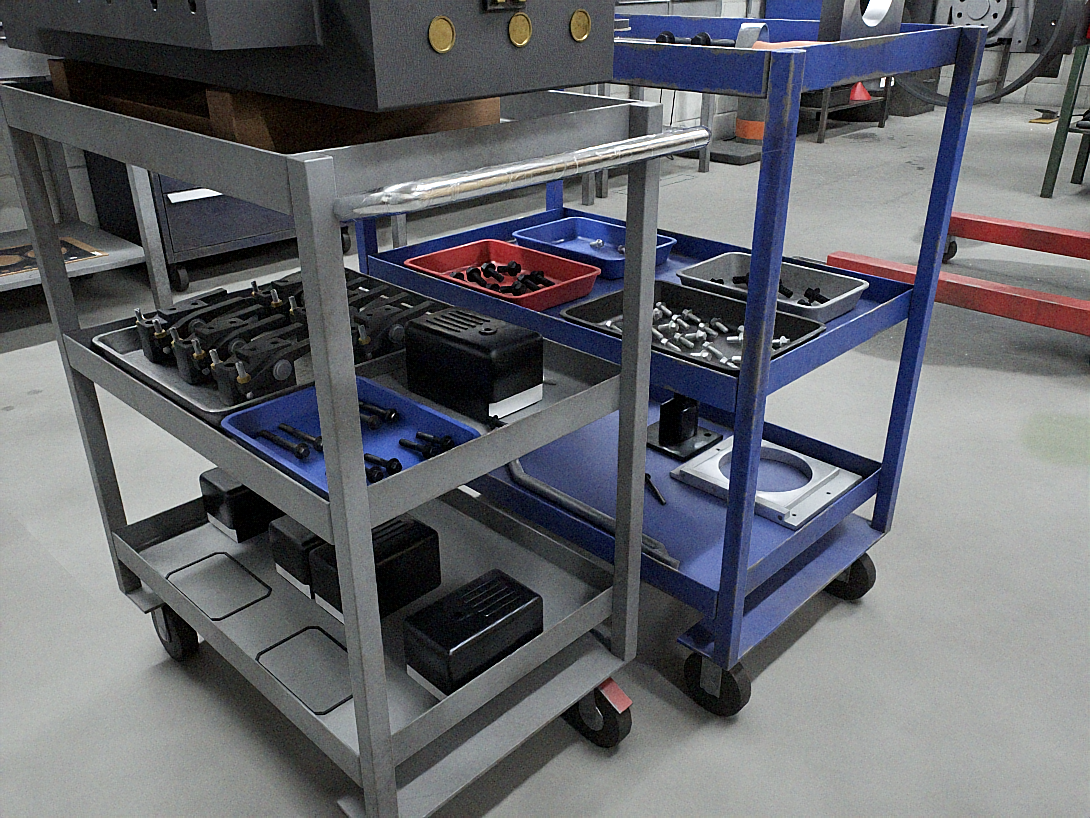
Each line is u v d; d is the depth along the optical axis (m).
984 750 1.263
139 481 1.917
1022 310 2.449
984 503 1.834
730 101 5.624
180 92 1.134
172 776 1.224
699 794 1.193
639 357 1.038
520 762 1.240
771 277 0.987
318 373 0.747
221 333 1.135
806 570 1.410
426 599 1.235
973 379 2.380
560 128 0.874
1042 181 4.504
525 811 1.169
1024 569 1.636
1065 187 4.380
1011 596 1.567
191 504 1.392
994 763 1.243
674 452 1.586
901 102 6.409
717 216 3.930
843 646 1.450
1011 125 6.030
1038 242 3.045
